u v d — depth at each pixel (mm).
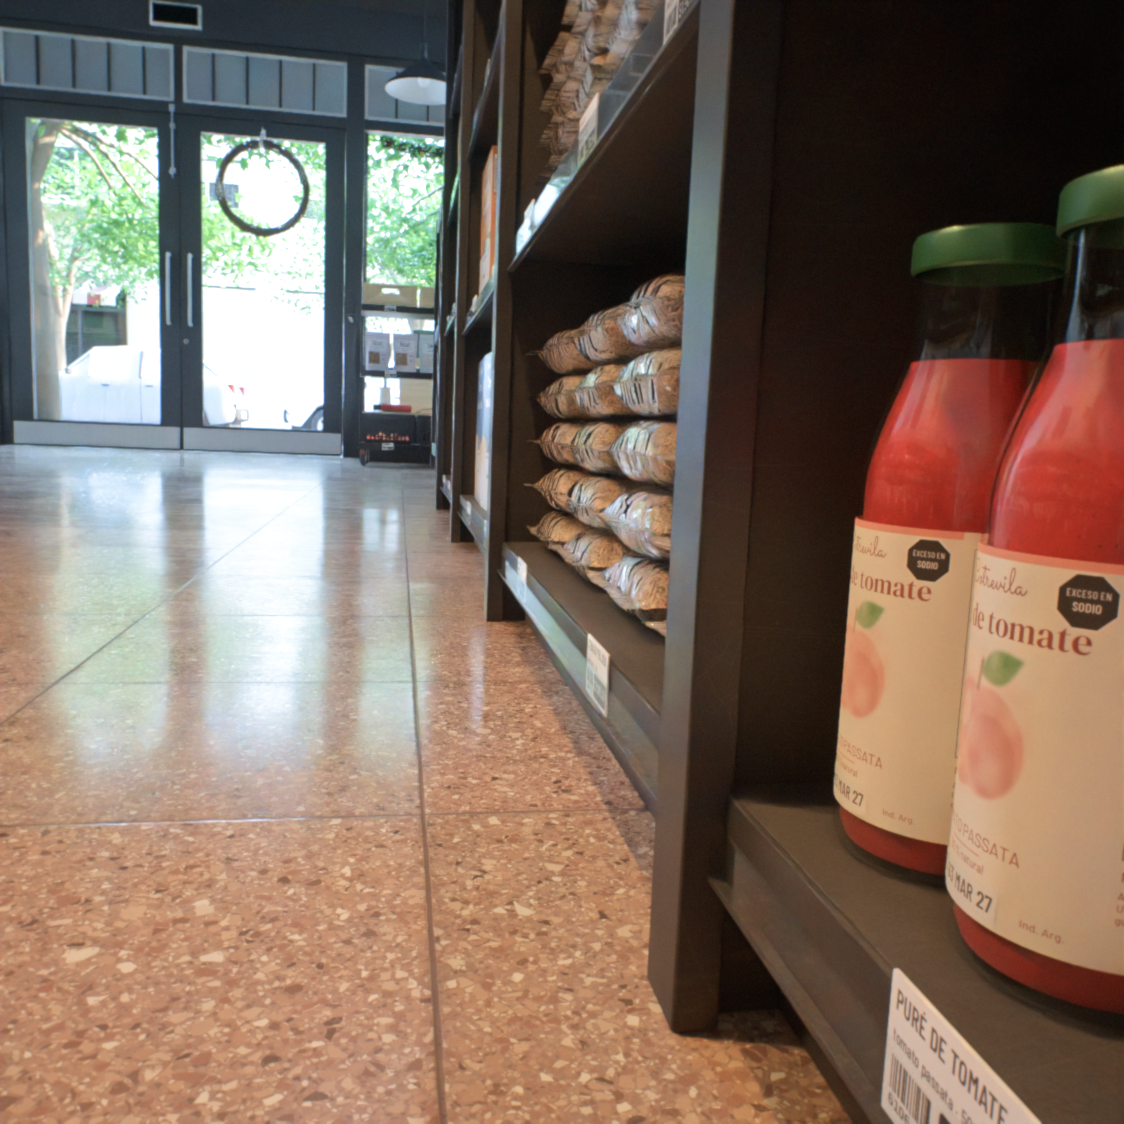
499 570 1173
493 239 1683
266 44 6274
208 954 429
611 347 820
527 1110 339
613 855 547
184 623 1114
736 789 381
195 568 1521
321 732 743
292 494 3132
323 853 534
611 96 609
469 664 975
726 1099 349
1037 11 366
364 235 6667
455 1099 343
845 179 363
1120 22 373
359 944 442
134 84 6230
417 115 6541
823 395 372
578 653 683
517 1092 348
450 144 2662
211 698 821
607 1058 369
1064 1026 233
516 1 1103
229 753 688
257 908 471
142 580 1391
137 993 398
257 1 6226
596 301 1174
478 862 531
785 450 373
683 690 377
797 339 368
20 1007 386
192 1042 368
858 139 361
